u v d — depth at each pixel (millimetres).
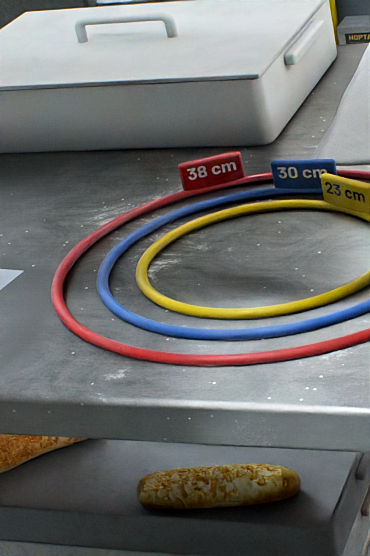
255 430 944
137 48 1472
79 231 1253
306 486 1709
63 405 985
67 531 1664
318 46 1521
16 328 1094
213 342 1022
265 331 1009
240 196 1251
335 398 923
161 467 1799
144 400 962
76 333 1059
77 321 1072
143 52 1454
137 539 1634
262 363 982
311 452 1776
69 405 983
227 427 950
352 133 1361
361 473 1622
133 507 1727
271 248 1155
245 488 1667
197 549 1613
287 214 1214
